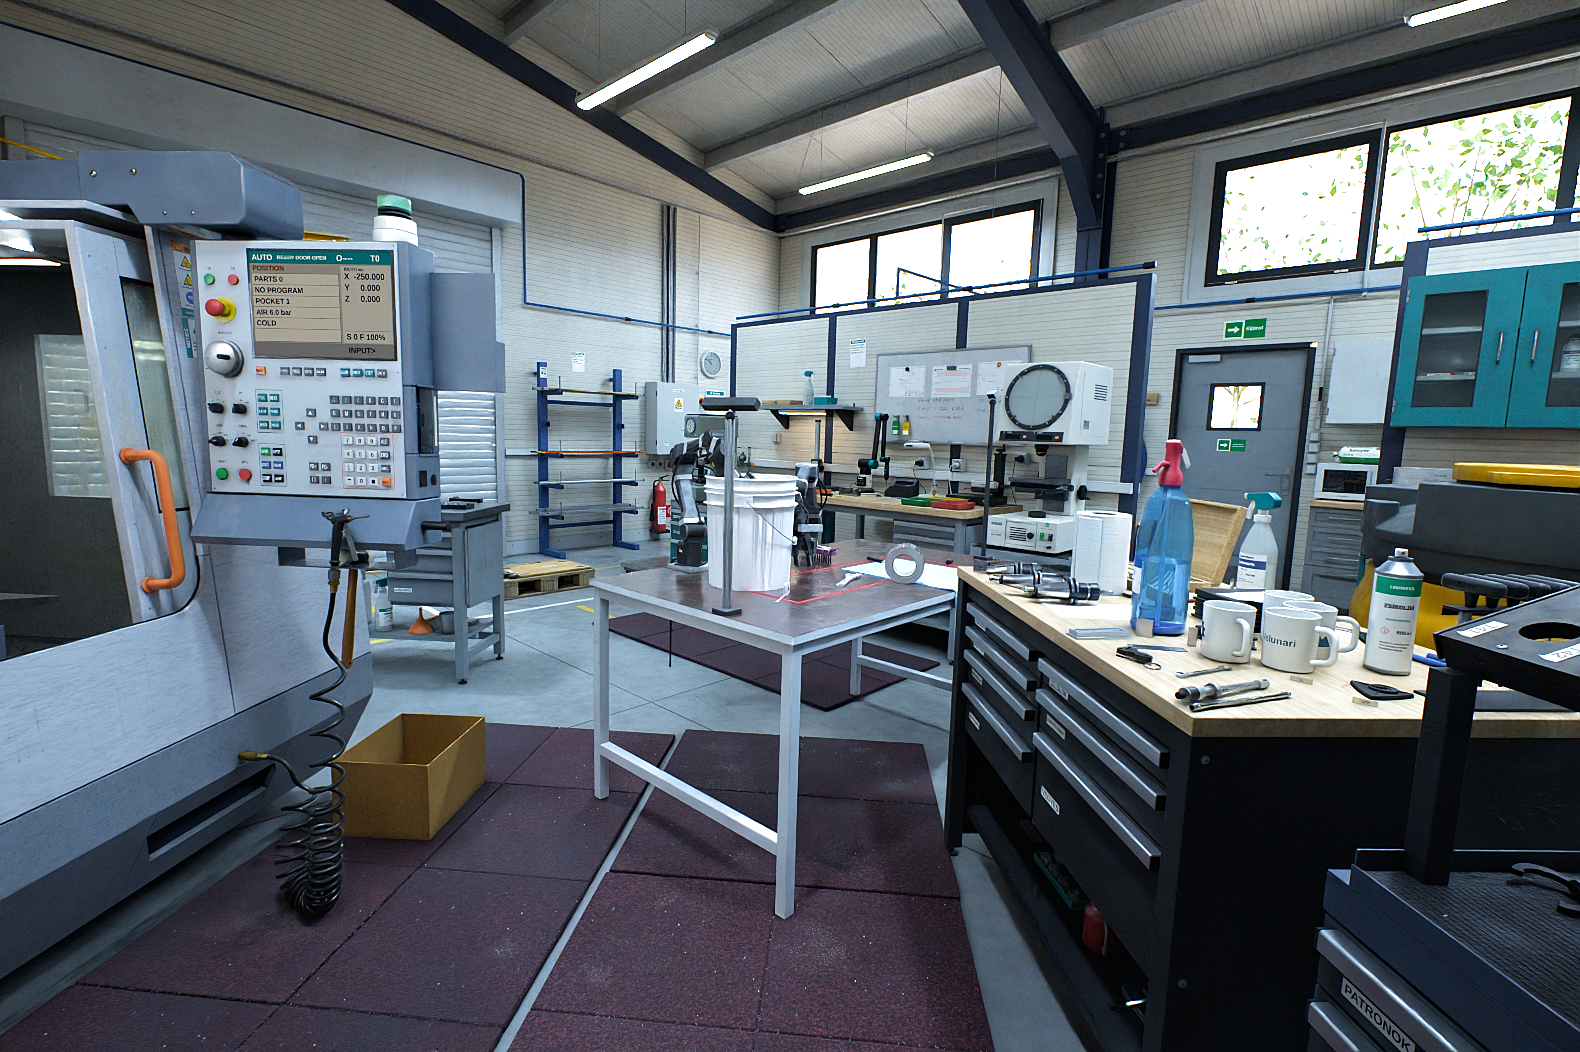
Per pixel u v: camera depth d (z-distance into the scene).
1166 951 1.077
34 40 4.248
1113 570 1.800
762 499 2.225
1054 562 3.596
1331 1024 0.796
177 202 1.680
